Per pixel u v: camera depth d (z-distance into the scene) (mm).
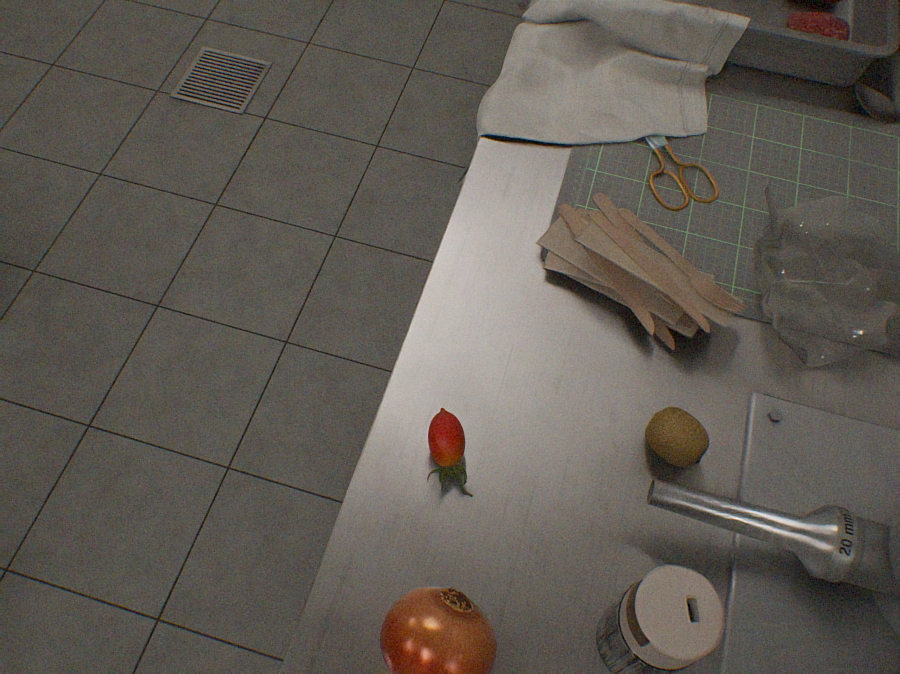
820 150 852
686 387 704
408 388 693
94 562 1490
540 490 651
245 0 2305
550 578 616
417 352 711
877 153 853
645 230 754
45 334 1729
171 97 2099
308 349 1736
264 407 1663
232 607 1459
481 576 614
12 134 2012
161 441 1616
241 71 2155
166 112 2071
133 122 2049
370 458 659
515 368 707
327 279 1830
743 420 690
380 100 2124
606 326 733
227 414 1651
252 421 1646
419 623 523
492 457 664
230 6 2289
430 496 645
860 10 953
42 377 1677
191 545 1514
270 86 2134
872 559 569
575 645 592
